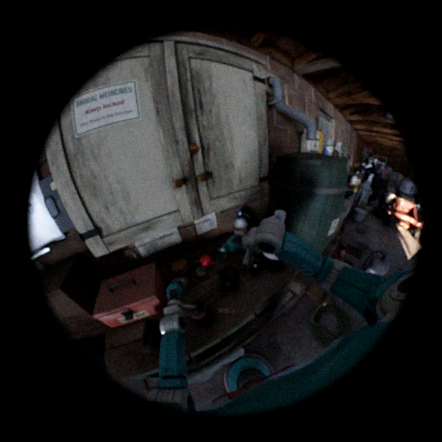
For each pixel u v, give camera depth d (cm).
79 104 14.4
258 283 57.5
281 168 67.0
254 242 24.1
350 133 208.3
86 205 26.1
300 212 64.9
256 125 46.2
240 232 80.9
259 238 22.5
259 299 50.2
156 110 26.8
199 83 28.9
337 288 16.9
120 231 34.1
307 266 22.2
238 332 82.1
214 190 48.2
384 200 214.6
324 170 51.2
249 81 35.8
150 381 55.6
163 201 39.3
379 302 6.8
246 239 27.3
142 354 30.6
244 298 51.7
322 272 21.9
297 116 60.0
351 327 72.2
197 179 42.1
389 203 203.0
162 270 70.9
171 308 30.4
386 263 65.5
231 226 97.8
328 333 77.8
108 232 32.4
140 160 30.9
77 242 43.2
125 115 23.4
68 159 18.9
